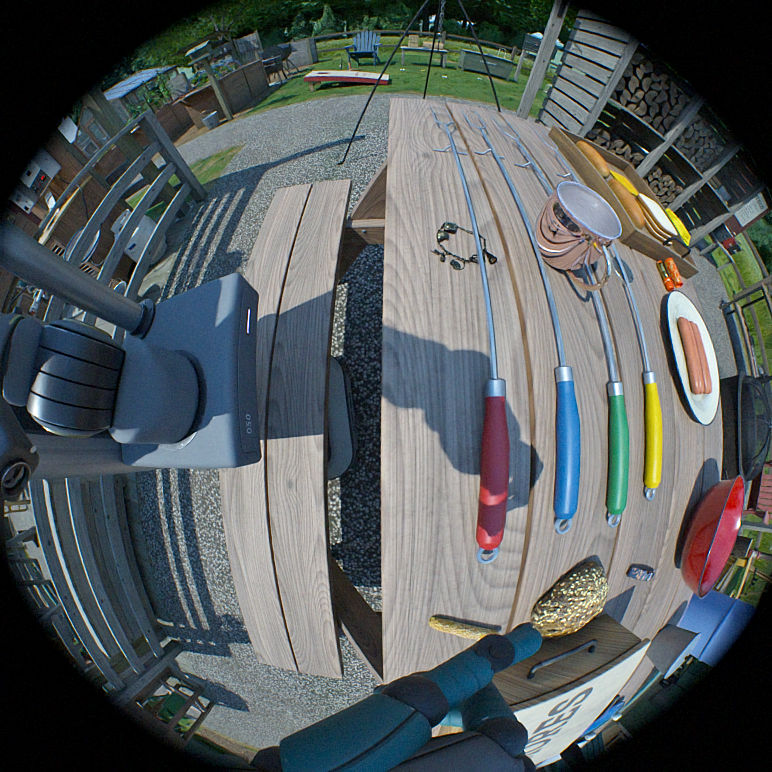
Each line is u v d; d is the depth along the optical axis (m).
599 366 0.229
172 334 0.281
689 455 0.206
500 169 0.288
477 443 0.214
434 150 0.291
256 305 0.357
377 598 0.824
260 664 0.690
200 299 0.290
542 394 0.222
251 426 0.306
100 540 0.537
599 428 0.216
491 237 0.255
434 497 0.205
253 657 0.701
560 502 0.187
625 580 0.176
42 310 0.770
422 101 0.353
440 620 0.174
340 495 0.909
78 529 0.394
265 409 0.527
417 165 0.282
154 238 0.917
